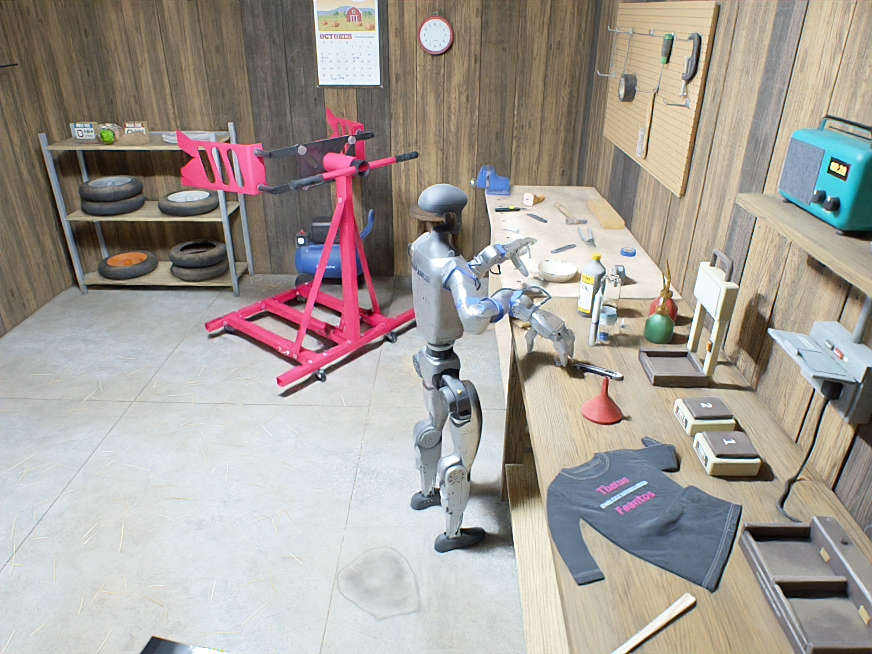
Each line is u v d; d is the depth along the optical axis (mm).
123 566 2161
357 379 3278
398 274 4534
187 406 3043
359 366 3397
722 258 1523
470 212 4298
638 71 2589
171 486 2532
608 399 1492
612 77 3006
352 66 3849
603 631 984
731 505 1232
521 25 3734
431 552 2239
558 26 3734
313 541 2280
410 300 4163
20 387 3178
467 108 3972
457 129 4036
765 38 1582
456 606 2034
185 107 4006
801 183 1202
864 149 1047
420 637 1931
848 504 1227
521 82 3889
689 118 2032
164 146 3732
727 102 1805
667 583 1068
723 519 1198
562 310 2039
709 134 1927
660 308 1820
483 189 4217
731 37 1773
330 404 3071
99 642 1894
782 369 1483
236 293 4189
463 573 2155
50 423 2905
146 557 2200
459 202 1743
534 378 1664
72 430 2859
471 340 3670
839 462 1255
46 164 3797
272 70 3886
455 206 1741
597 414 1484
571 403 1560
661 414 1519
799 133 1220
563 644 1695
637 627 990
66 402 3062
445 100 3952
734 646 958
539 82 3886
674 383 1626
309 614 2001
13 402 3055
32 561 2171
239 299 4160
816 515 1211
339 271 4184
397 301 4147
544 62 3830
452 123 4019
